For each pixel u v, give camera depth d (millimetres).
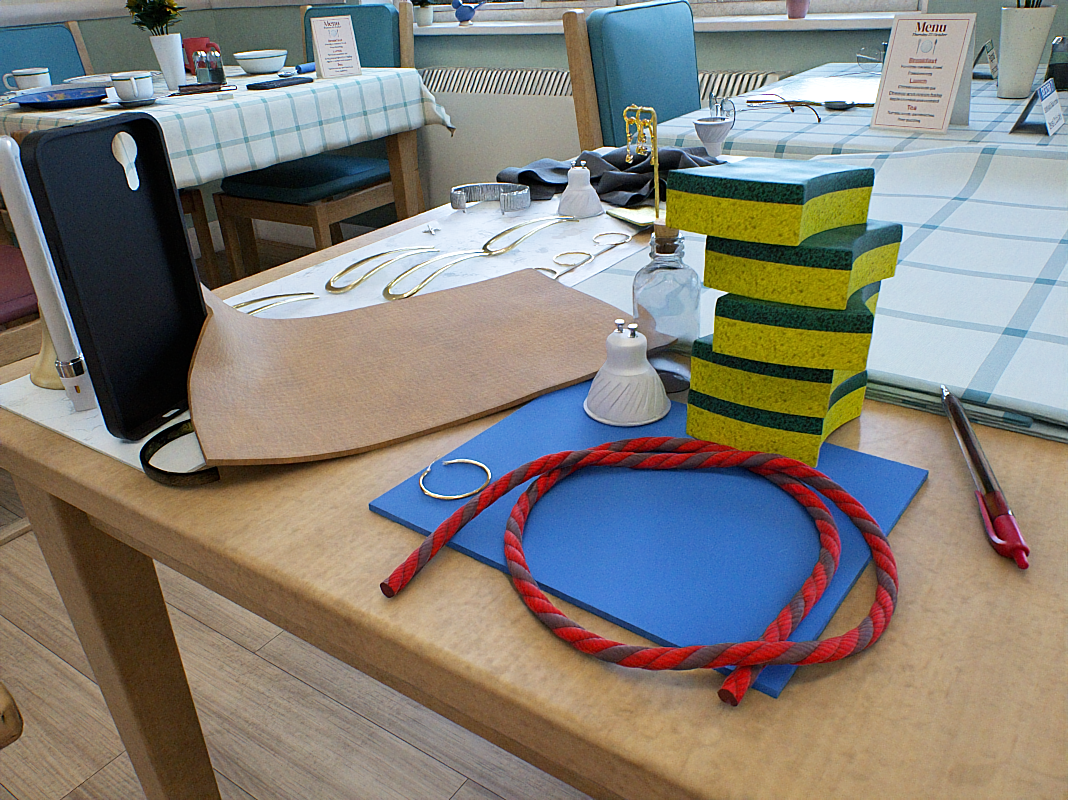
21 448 504
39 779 1200
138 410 507
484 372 549
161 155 489
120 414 481
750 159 453
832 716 292
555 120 2466
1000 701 294
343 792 1152
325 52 2214
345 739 1231
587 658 324
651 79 1607
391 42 2575
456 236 840
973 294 608
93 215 462
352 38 2235
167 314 518
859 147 1100
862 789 266
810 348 389
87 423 521
